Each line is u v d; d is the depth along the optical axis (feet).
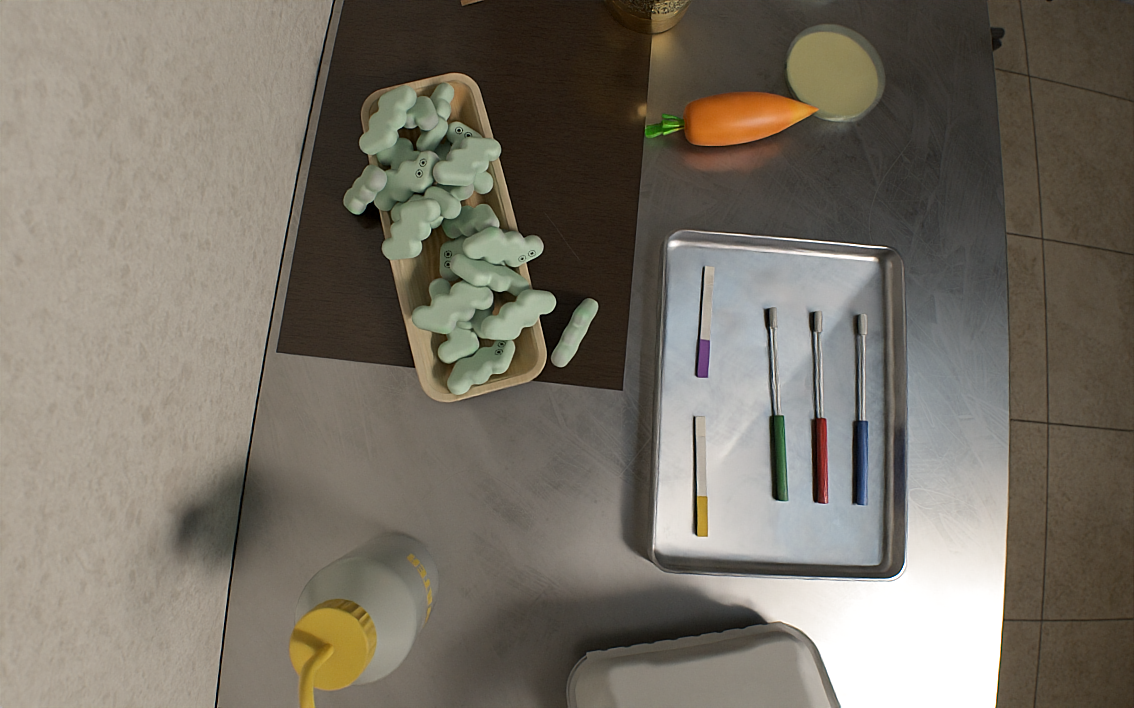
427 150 1.613
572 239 1.748
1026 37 5.326
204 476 1.422
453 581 1.600
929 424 1.703
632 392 1.693
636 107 1.819
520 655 1.575
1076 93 5.252
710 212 1.784
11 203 0.790
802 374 1.705
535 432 1.668
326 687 1.057
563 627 1.589
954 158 1.839
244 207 1.488
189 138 1.216
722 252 1.755
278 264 1.721
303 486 1.626
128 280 1.077
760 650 1.374
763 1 1.904
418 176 1.605
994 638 1.610
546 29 1.852
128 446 1.121
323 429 1.652
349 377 1.677
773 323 1.701
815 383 1.702
